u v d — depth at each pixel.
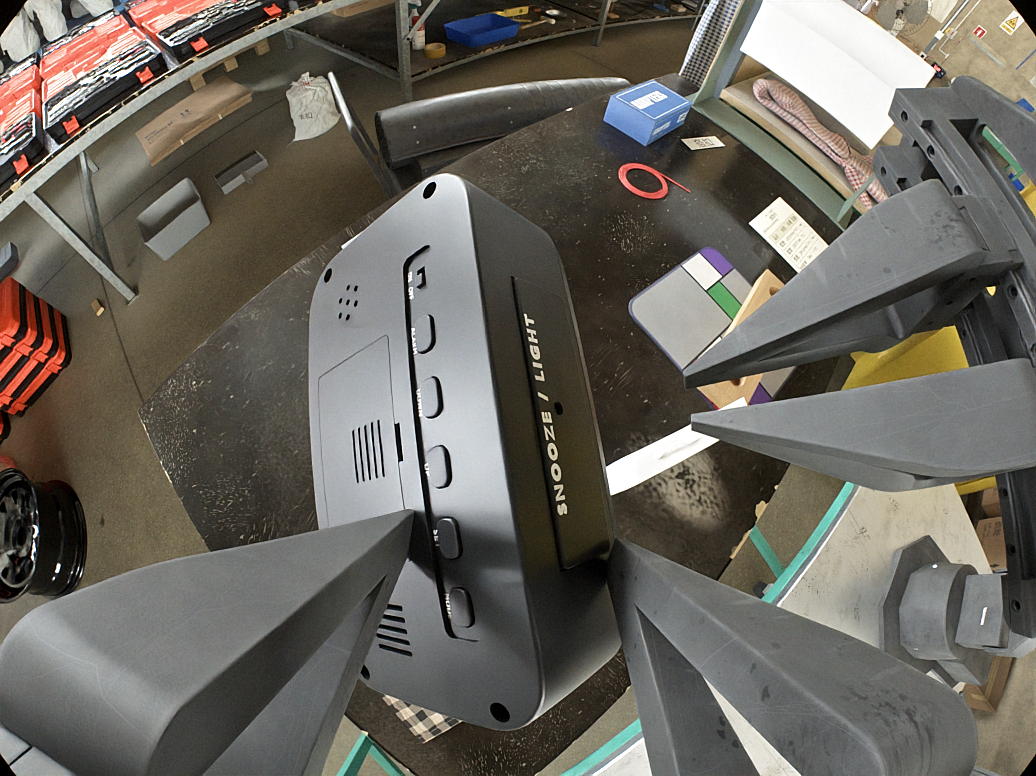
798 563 0.396
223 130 1.634
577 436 0.096
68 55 0.779
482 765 0.302
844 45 0.380
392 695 0.090
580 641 0.078
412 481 0.091
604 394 0.446
